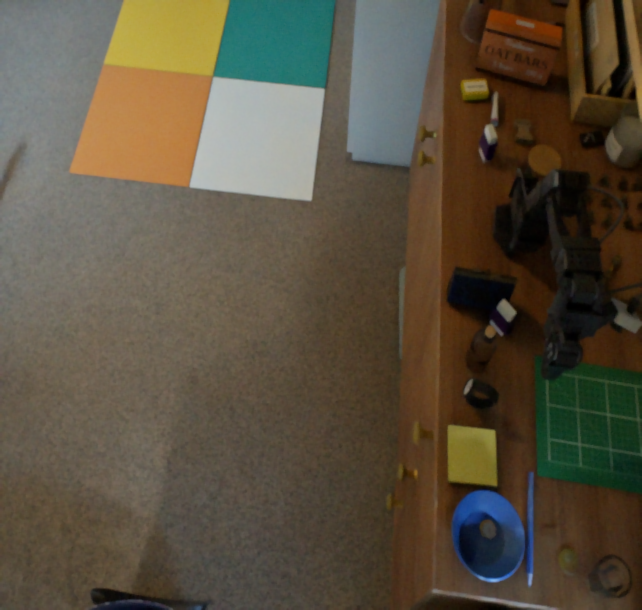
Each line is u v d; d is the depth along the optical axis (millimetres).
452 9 1382
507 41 1228
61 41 2467
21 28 2496
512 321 1028
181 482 1766
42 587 1654
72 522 1721
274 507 1737
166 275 2037
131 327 1962
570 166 1206
